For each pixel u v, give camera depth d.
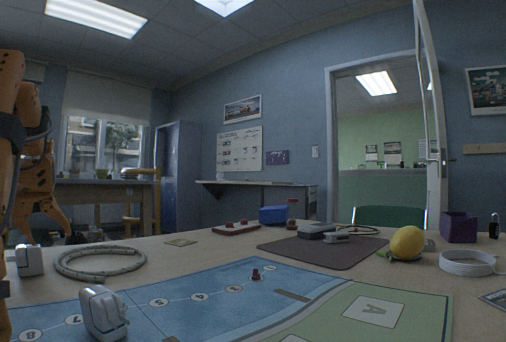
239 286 0.343
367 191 3.946
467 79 1.592
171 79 4.131
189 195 3.547
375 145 5.732
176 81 4.240
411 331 0.201
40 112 0.182
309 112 2.596
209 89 3.741
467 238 0.495
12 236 1.144
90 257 0.404
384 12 2.048
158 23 2.433
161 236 0.640
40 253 0.285
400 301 0.270
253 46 3.080
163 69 3.692
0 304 0.099
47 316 0.185
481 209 1.529
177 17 2.365
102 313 0.170
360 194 4.022
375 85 4.289
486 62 1.483
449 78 1.703
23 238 1.158
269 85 2.963
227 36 2.841
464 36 1.584
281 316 0.258
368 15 2.158
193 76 3.993
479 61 1.522
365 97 4.988
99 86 3.312
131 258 0.434
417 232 0.422
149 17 2.297
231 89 3.406
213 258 0.480
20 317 0.164
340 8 2.217
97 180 1.331
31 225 2.548
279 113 2.850
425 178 3.350
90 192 1.340
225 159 3.379
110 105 3.479
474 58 1.548
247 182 2.658
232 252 0.528
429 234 0.632
